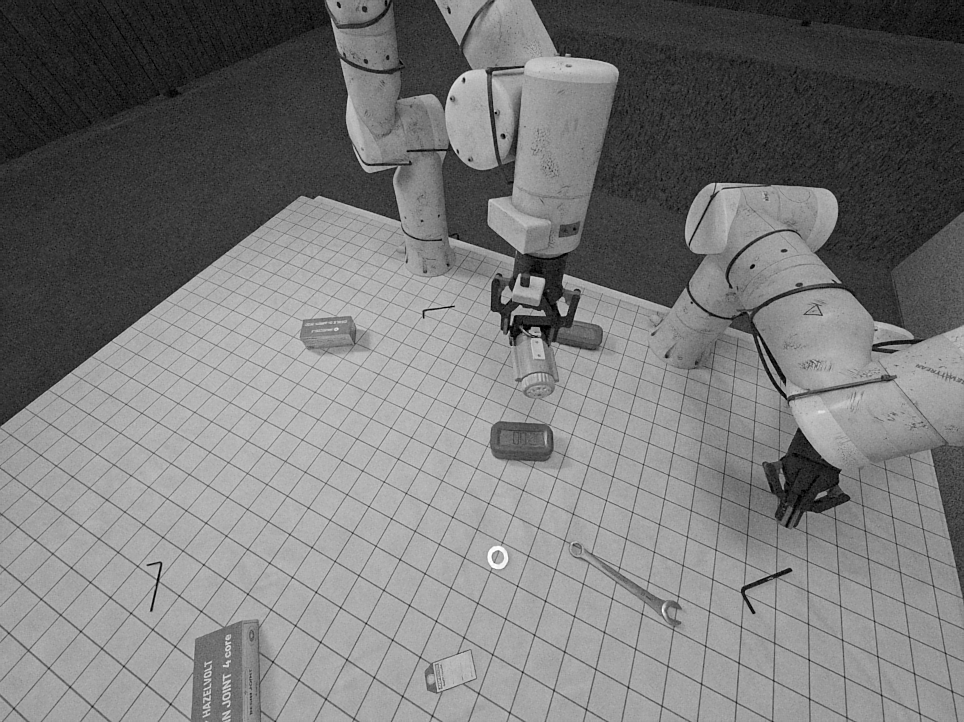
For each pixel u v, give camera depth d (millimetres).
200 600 628
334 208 1255
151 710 549
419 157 815
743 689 573
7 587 633
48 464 753
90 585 637
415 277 1074
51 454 765
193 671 537
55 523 691
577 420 827
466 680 574
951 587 654
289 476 748
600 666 587
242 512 708
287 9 3925
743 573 663
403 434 802
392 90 679
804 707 562
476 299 1029
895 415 360
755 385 885
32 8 2454
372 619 617
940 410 339
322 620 615
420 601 632
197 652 550
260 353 916
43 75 2603
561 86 347
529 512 716
